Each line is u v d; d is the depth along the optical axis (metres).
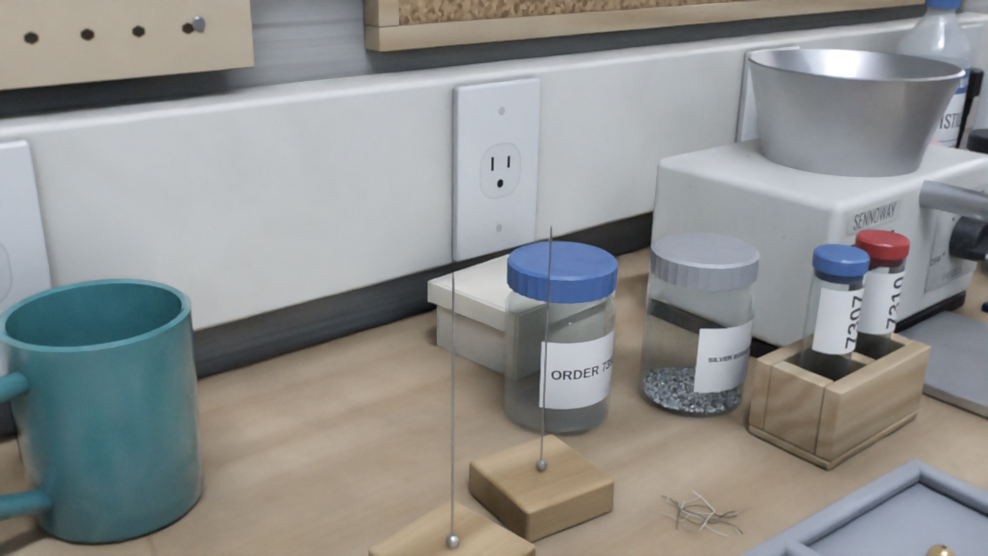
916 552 0.416
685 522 0.443
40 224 0.455
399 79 0.587
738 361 0.527
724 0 0.793
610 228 0.804
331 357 0.599
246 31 0.516
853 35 0.878
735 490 0.469
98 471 0.404
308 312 0.631
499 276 0.612
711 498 0.462
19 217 0.447
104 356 0.387
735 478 0.479
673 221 0.633
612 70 0.686
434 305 0.701
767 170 0.607
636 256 0.786
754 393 0.511
